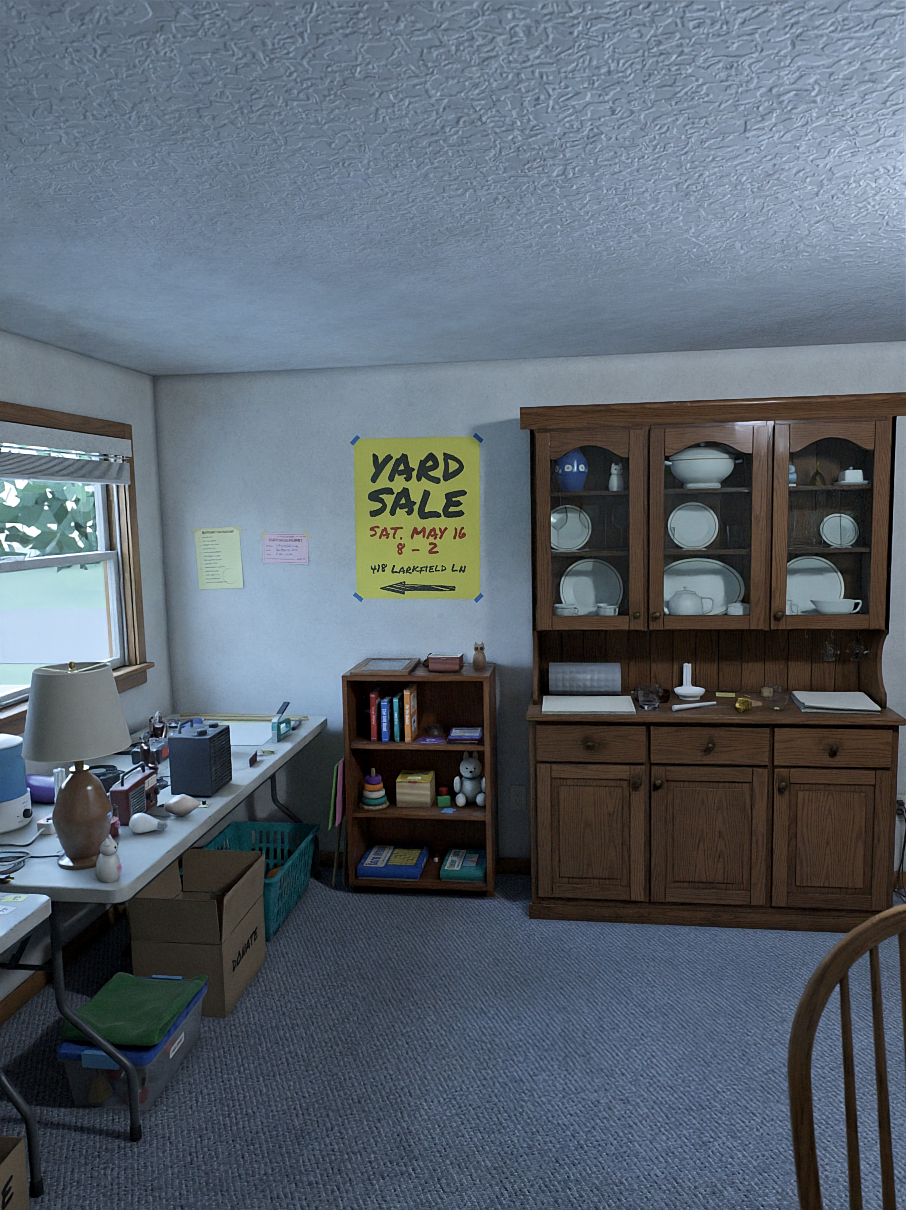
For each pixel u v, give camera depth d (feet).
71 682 7.268
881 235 6.836
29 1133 6.983
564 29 3.777
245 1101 8.137
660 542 11.114
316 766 13.314
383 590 12.842
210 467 13.003
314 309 8.904
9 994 9.607
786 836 10.961
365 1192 7.019
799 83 4.315
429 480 12.553
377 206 5.926
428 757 12.976
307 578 12.989
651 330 10.374
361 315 9.226
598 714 11.056
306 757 13.320
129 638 12.380
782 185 5.704
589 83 4.266
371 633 12.947
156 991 8.883
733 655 12.137
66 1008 7.623
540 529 11.310
